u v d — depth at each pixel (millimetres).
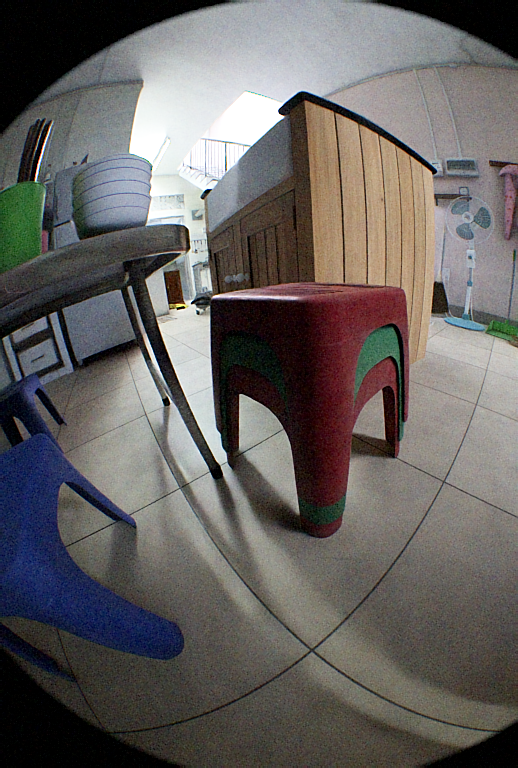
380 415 644
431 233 729
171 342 1527
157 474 468
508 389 719
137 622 133
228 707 88
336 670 149
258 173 513
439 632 167
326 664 158
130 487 424
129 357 1325
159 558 291
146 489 425
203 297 2355
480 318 1795
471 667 95
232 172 621
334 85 1197
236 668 149
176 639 163
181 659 144
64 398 846
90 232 157
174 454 531
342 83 1138
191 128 1863
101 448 535
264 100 1944
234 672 142
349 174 437
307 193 420
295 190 443
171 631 169
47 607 50
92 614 88
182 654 152
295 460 289
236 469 491
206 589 256
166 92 831
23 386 375
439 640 156
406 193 571
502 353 1085
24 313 315
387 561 292
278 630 207
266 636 198
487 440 499
